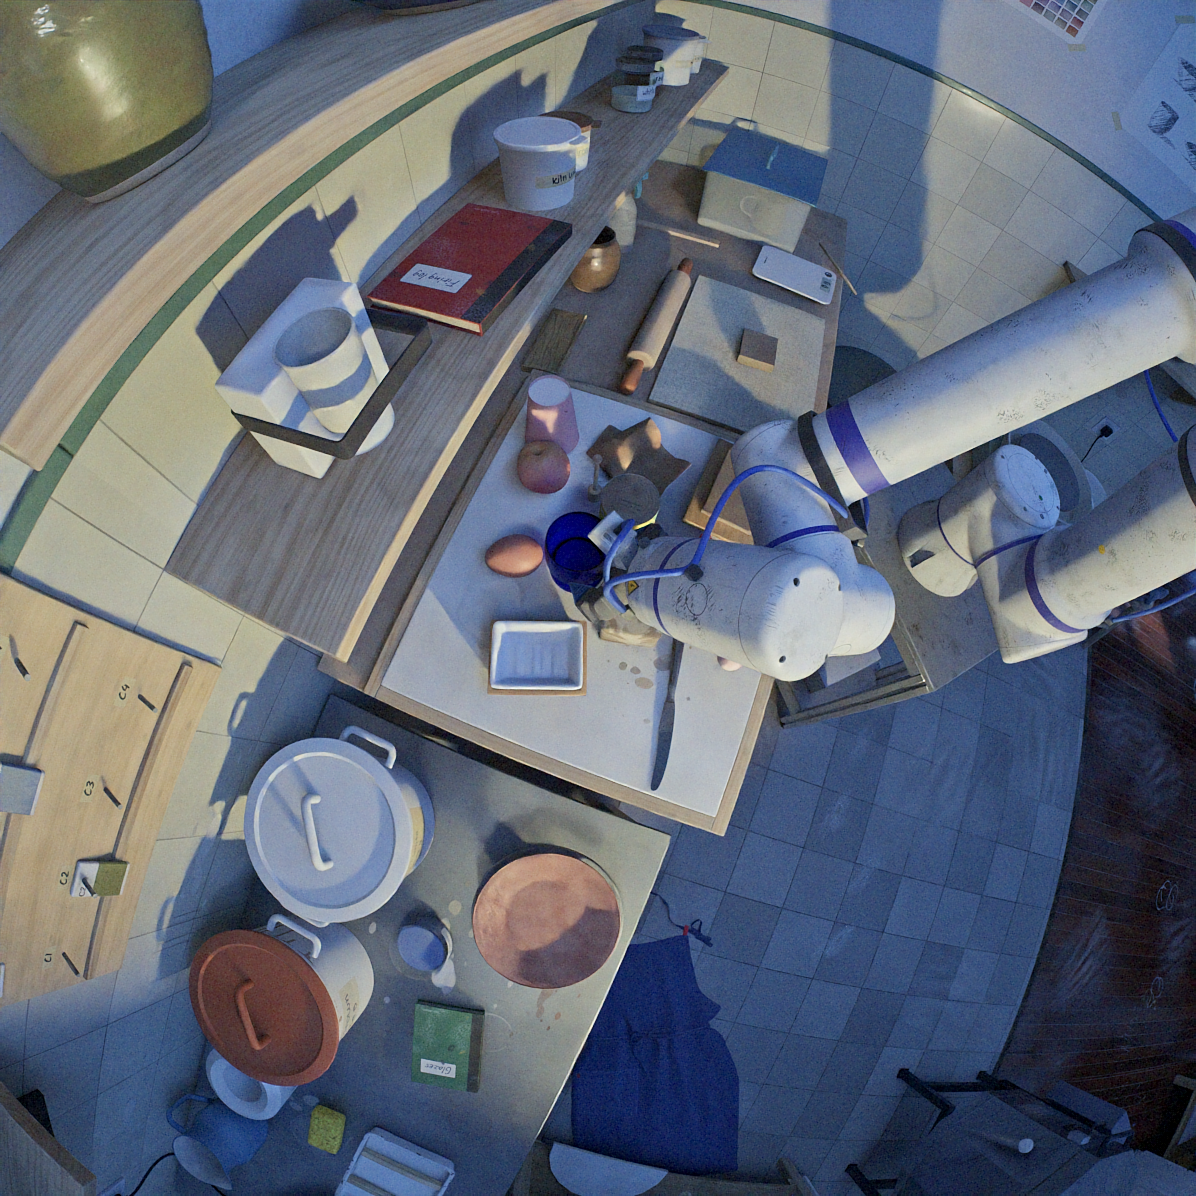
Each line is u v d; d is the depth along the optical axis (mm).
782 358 900
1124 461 1251
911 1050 1204
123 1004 412
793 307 951
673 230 1028
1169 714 1550
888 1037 1230
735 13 695
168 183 138
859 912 1374
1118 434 1186
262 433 368
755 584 368
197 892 565
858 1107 1146
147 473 348
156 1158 441
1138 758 1494
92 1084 332
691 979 1319
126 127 108
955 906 1363
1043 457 1195
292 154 152
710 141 1068
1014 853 1408
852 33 637
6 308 120
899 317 1338
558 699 681
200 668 478
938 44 561
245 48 209
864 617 459
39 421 110
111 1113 356
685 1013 1279
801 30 679
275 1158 525
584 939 604
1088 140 543
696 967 1333
